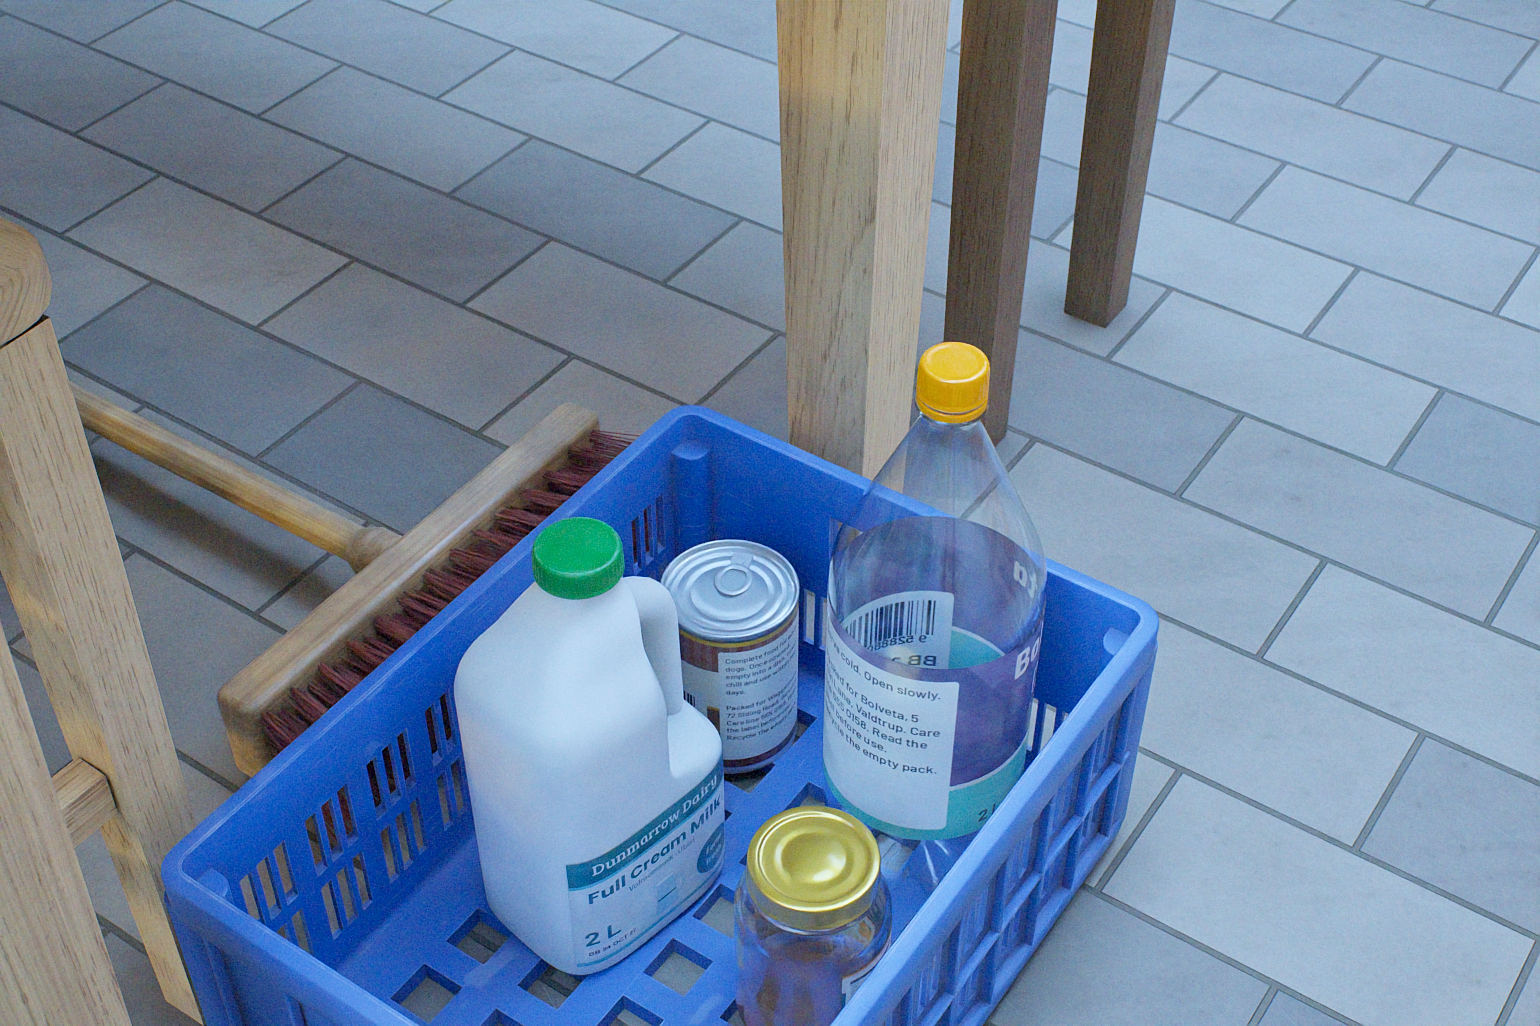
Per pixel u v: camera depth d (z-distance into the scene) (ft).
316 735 3.047
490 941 3.439
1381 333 4.729
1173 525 4.229
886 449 3.946
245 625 3.999
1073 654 3.398
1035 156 3.940
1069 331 4.729
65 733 2.882
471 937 3.445
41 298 2.404
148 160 5.268
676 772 3.176
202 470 4.128
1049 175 5.228
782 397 4.542
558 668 2.948
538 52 5.693
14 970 2.316
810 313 3.710
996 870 2.960
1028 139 3.875
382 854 3.327
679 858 3.310
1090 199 4.543
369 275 4.886
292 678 3.581
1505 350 4.683
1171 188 5.185
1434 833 3.620
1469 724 3.816
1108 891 3.523
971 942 3.093
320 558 4.144
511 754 2.998
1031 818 3.013
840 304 3.650
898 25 3.245
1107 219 4.548
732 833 3.566
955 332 4.195
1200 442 4.430
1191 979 3.387
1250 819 3.643
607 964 3.325
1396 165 5.273
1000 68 3.734
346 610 3.700
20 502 2.506
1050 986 3.376
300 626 3.670
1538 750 3.768
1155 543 4.188
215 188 5.170
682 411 3.625
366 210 5.096
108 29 5.787
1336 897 3.514
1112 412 4.507
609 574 2.918
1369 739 3.787
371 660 3.675
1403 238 5.022
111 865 3.555
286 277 4.879
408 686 3.194
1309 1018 3.330
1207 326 4.746
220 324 4.738
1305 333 4.728
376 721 3.155
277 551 4.159
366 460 4.375
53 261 4.927
